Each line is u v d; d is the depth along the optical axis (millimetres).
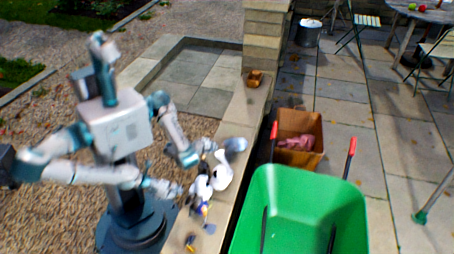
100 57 1089
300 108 3195
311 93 3431
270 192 1757
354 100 3338
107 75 1155
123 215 1828
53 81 3324
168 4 5477
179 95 3337
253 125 2048
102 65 1127
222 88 3471
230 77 3673
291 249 1597
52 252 1802
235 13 5204
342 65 3986
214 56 4111
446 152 2710
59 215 2001
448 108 3253
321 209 1710
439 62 4119
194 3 5587
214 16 5064
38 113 2865
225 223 1452
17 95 3050
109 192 1692
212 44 4314
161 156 2452
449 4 3766
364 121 3043
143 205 1888
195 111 2925
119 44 4114
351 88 3536
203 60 4011
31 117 2815
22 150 896
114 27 4509
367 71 3873
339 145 2750
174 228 1425
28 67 3510
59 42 4108
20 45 4008
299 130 2860
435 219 2156
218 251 1342
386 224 2115
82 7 4958
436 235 2057
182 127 2748
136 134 1335
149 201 1913
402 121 3057
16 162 876
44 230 1913
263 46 2448
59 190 2162
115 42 4162
